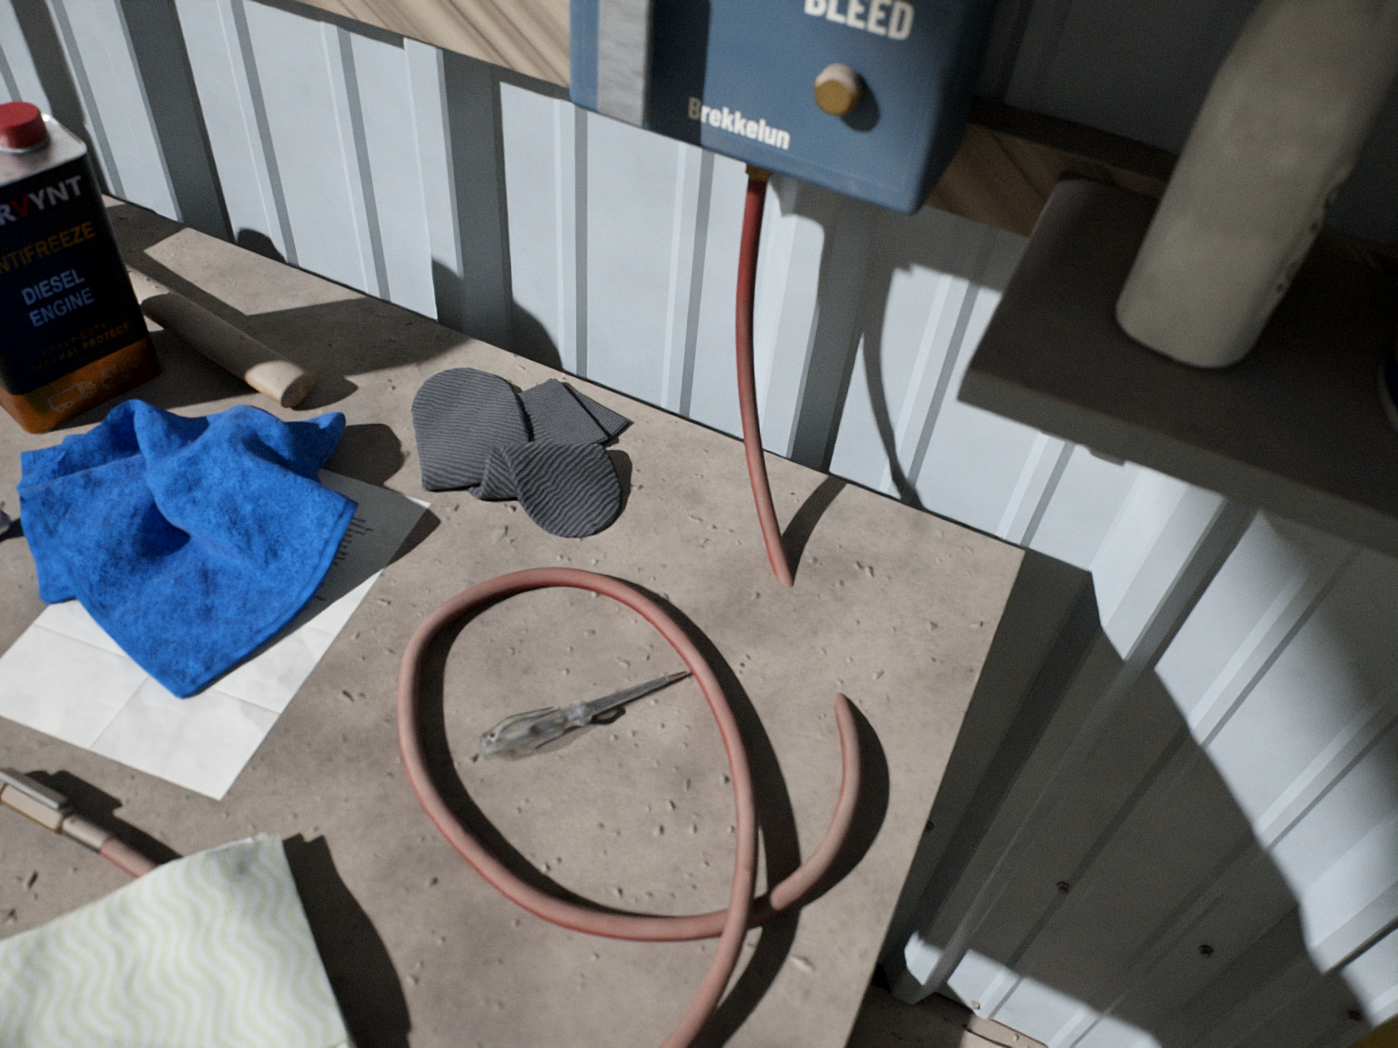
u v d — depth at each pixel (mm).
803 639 777
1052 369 546
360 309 963
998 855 1186
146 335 863
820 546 834
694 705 735
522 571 779
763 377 893
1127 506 856
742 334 780
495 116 866
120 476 783
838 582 813
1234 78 473
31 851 636
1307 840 1018
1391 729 892
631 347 968
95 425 851
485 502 834
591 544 816
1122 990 1311
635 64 611
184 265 981
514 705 724
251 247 1095
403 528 811
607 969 621
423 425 874
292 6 879
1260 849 1045
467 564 795
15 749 676
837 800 699
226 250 999
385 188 967
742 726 728
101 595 744
